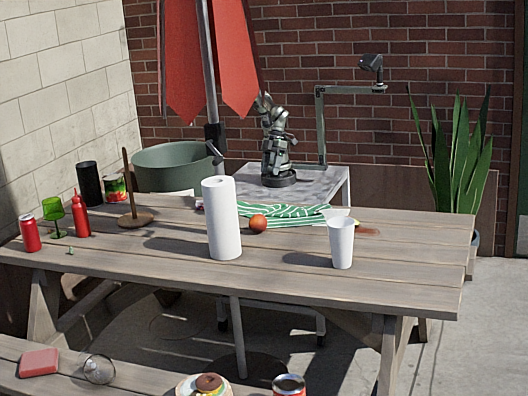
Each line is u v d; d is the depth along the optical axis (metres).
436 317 1.816
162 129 4.162
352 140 3.705
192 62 2.019
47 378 2.164
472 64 3.279
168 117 4.110
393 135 3.600
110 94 3.889
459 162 3.330
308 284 2.018
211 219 2.177
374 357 2.844
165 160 4.045
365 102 3.587
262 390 2.029
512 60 3.189
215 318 3.287
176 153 4.049
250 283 2.058
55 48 3.359
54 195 3.455
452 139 3.478
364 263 2.118
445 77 3.362
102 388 2.095
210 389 1.920
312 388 2.677
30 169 3.254
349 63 3.534
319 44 3.555
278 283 2.042
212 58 2.365
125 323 3.305
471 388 2.557
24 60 3.138
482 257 3.646
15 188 3.155
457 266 2.035
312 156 3.840
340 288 1.976
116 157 4.003
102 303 2.772
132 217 2.640
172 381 2.110
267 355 2.820
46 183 3.384
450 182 3.178
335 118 3.692
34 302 2.417
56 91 3.403
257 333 3.122
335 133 3.728
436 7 3.235
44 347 2.356
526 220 3.485
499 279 3.385
